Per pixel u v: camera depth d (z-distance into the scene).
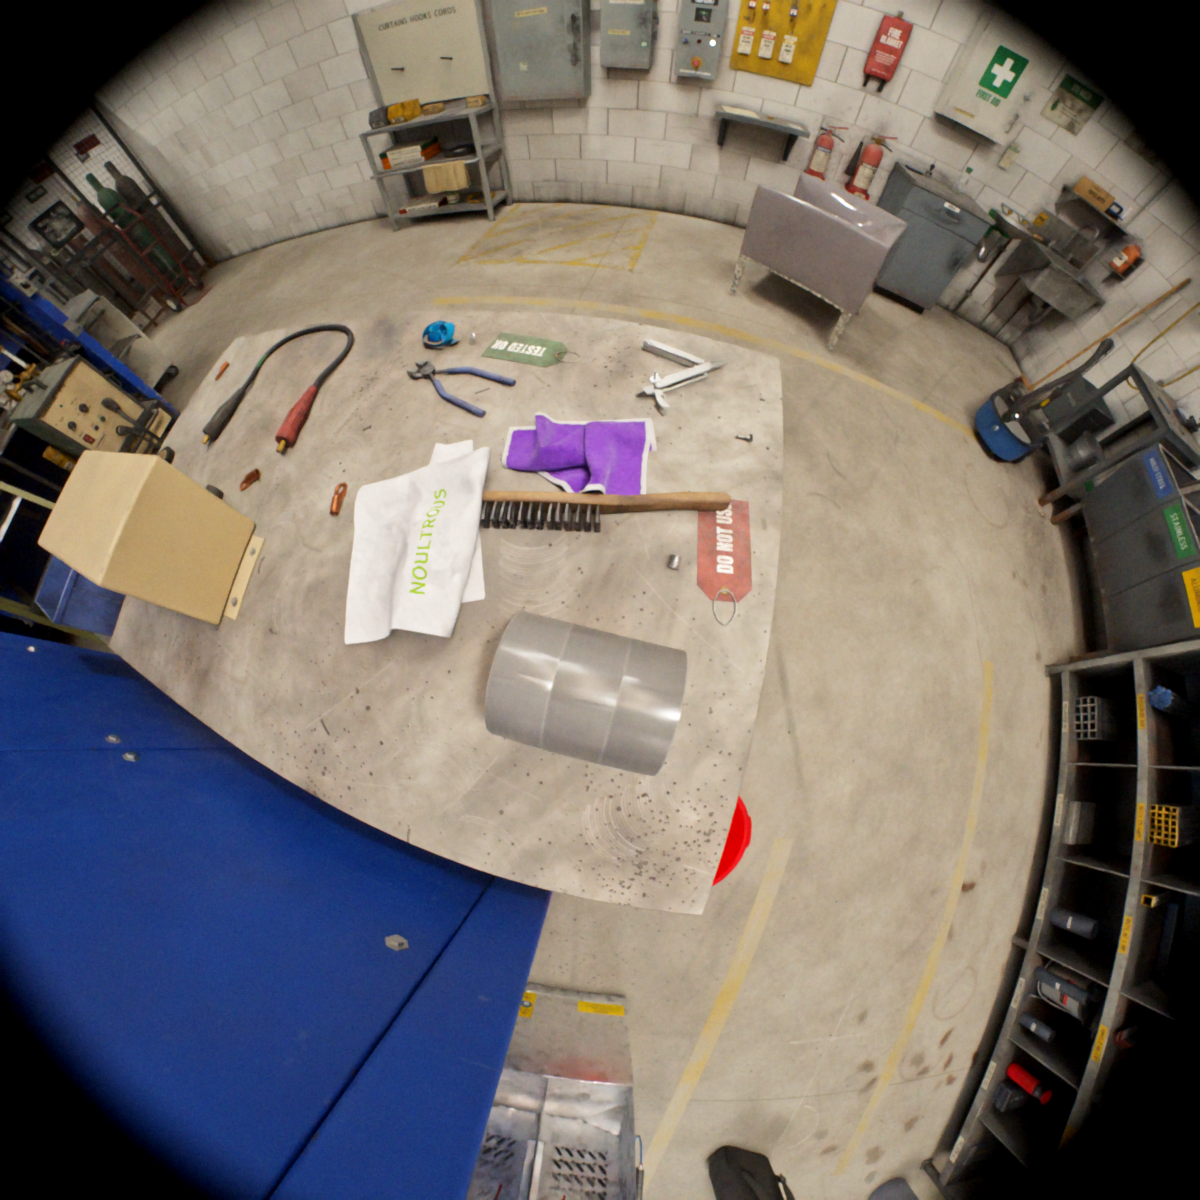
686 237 2.062
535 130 1.642
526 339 0.562
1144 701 0.712
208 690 0.413
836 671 1.295
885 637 1.324
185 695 0.409
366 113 1.410
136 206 1.411
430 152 1.667
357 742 0.405
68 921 0.085
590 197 2.174
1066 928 0.718
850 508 1.467
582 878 0.370
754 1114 0.768
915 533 1.445
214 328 2.035
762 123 1.203
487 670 0.430
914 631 1.329
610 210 2.194
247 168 1.612
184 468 0.526
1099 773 0.972
